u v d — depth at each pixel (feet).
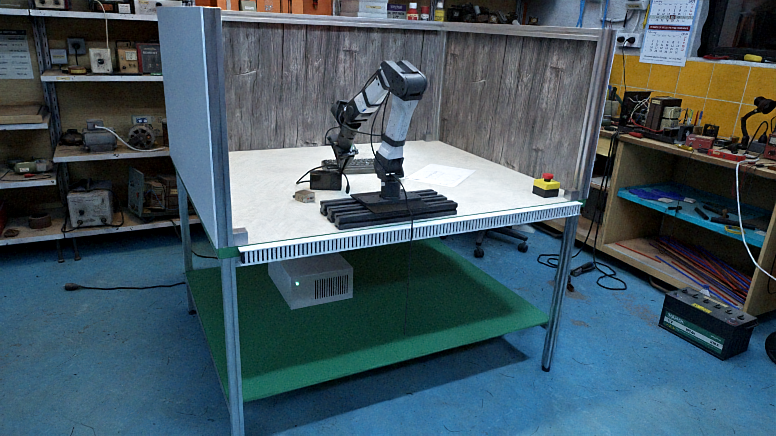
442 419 6.398
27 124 9.106
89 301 8.568
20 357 7.131
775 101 8.823
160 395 6.559
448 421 6.370
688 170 10.719
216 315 6.931
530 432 6.262
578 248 11.633
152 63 9.876
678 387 7.198
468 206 6.056
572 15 13.162
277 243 4.839
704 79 10.419
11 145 10.170
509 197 6.451
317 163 7.527
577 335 8.307
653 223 11.279
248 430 6.078
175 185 10.387
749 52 10.012
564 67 6.626
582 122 6.471
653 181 10.827
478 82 8.192
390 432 6.154
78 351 7.315
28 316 8.073
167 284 9.223
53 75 9.123
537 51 7.006
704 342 8.055
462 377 7.179
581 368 7.499
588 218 12.164
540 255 11.114
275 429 6.112
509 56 7.500
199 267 9.895
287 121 8.168
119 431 5.969
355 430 6.158
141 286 9.113
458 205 6.073
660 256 10.325
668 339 8.323
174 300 8.725
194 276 7.922
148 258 10.150
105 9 9.212
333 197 6.130
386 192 5.524
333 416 6.357
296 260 7.511
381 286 7.906
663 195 10.146
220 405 6.443
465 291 7.884
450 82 8.859
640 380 7.303
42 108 9.794
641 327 8.625
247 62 7.628
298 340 6.484
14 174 9.565
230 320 4.964
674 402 6.899
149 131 9.976
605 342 8.157
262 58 7.703
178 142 6.373
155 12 9.553
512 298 7.750
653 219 11.235
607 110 11.883
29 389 6.548
